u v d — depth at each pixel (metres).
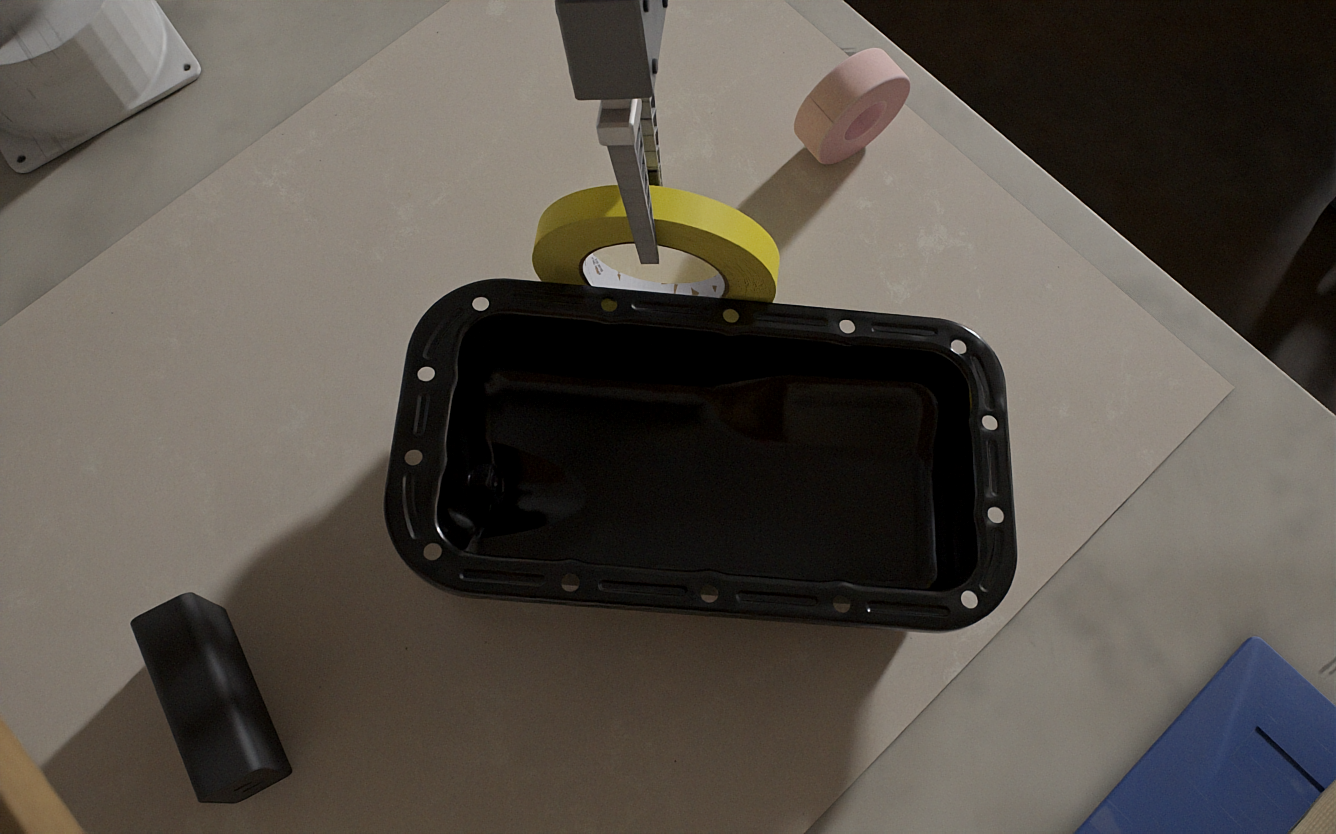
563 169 0.699
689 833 0.572
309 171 0.698
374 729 0.588
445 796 0.577
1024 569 0.617
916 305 0.669
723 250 0.559
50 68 0.648
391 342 0.660
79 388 0.650
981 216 0.688
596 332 0.603
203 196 0.692
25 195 0.693
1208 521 0.627
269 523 0.624
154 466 0.635
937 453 0.628
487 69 0.723
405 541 0.537
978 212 0.689
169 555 0.618
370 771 0.581
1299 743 0.579
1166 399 0.650
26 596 0.610
